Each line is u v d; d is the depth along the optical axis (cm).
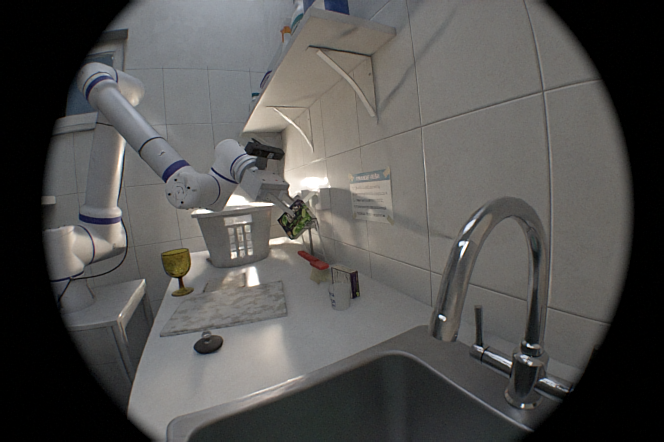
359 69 72.2
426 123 53.8
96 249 83.5
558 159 32.9
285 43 86.6
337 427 40.4
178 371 42.3
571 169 31.6
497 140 40.8
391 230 69.4
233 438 32.6
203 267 111.7
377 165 71.1
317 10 47.6
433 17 47.2
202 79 142.0
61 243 69.1
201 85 142.0
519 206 22.7
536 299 27.0
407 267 65.6
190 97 139.7
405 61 56.2
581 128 29.5
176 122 137.3
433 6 46.6
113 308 73.7
